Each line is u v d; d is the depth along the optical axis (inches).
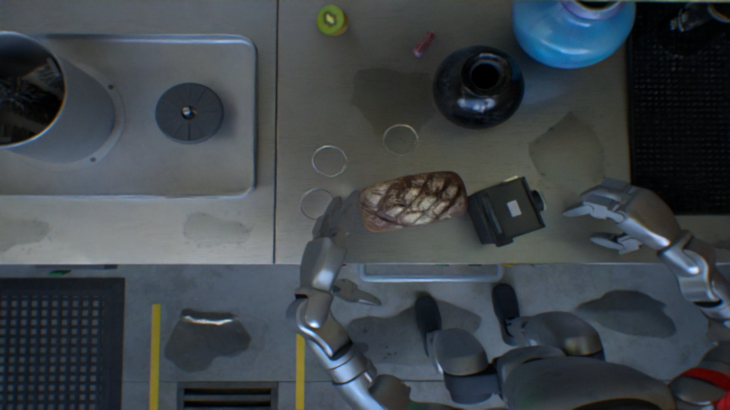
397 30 45.07
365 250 43.84
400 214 40.45
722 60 45.09
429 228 44.03
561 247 44.09
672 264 37.13
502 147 44.56
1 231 43.47
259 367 77.92
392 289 78.92
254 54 43.45
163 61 44.34
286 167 44.18
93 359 77.64
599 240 40.31
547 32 38.90
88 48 44.32
